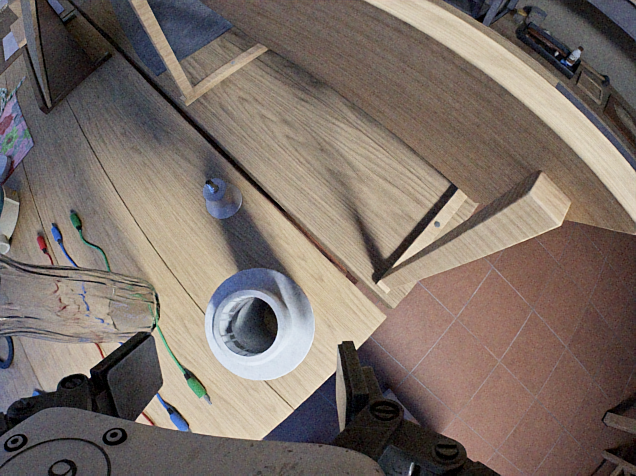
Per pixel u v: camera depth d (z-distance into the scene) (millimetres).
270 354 132
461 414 947
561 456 849
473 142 114
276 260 320
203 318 301
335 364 288
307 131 367
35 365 274
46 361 277
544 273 1102
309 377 284
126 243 325
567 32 1221
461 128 110
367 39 91
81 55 380
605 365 960
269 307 305
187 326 298
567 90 1153
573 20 1130
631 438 823
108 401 78
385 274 297
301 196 341
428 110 125
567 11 1118
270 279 164
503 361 1001
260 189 661
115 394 81
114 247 324
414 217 333
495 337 1031
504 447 891
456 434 924
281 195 341
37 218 337
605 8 690
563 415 910
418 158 356
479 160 132
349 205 337
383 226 330
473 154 132
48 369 274
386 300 307
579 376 957
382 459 67
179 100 389
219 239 326
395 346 1034
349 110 377
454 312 1066
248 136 366
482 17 1618
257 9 155
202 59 415
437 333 1044
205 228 330
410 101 135
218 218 332
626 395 900
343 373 93
